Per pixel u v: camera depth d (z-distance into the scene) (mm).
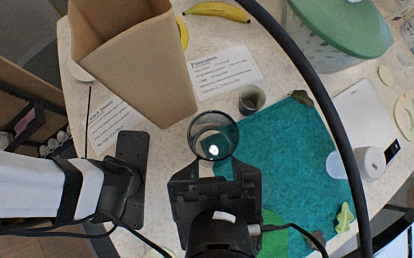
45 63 1477
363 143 310
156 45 133
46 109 824
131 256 307
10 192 86
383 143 308
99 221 178
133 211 312
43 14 1197
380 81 355
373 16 224
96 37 175
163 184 331
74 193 144
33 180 106
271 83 358
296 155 328
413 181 1134
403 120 335
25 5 981
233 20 390
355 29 217
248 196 152
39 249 672
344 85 355
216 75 363
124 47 117
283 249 294
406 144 323
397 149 302
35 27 1250
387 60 367
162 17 107
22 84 579
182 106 285
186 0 408
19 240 580
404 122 333
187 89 234
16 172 92
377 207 302
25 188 98
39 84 654
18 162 103
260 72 362
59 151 1003
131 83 162
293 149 330
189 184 172
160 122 296
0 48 1112
